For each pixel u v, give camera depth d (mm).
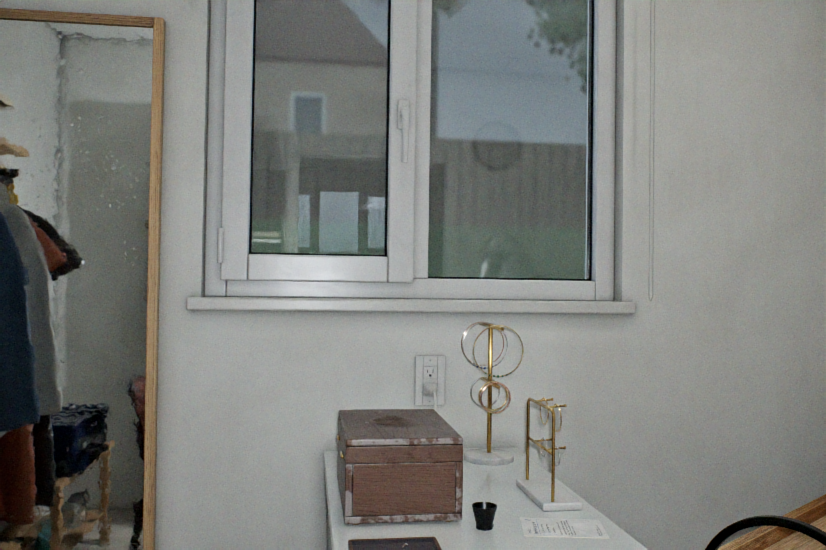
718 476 1869
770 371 1894
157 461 1666
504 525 1202
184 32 1689
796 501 1900
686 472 1856
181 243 1681
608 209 1882
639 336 1842
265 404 1704
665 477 1847
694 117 1873
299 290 1764
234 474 1691
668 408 1851
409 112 1742
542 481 1423
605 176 1882
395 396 1749
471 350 1778
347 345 1734
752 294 1890
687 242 1865
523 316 1798
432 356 1758
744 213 1890
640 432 1839
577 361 1817
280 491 1706
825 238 1923
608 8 1890
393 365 1749
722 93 1886
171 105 1682
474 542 1120
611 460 1827
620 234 1851
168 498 1669
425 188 1813
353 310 1718
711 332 1871
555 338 1810
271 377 1707
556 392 1808
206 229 1734
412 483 1197
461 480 1209
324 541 1719
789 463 1899
